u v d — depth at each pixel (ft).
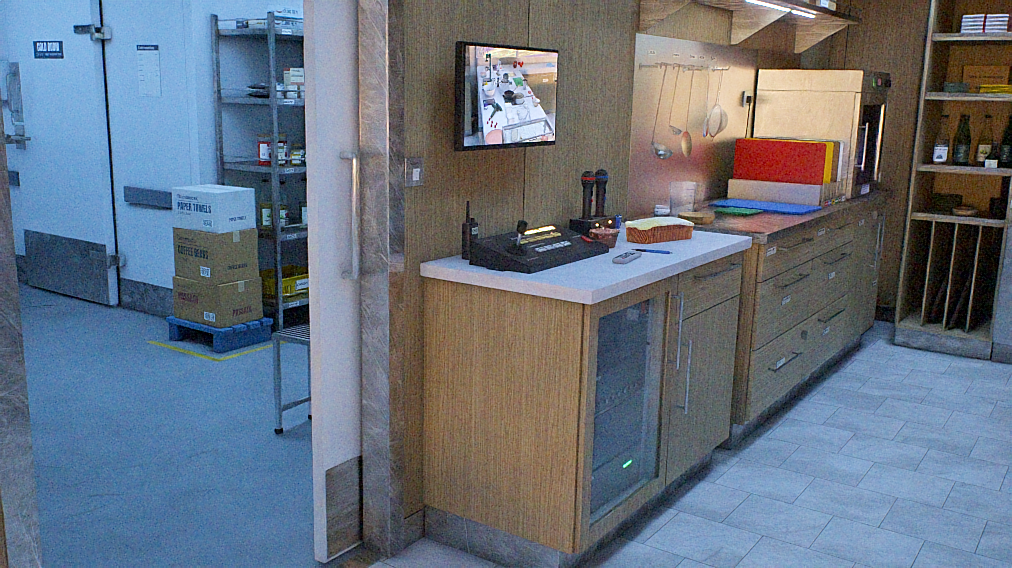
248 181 18.501
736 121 15.803
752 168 15.205
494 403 9.093
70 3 18.569
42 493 10.788
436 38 8.996
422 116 8.984
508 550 9.309
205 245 16.367
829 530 10.330
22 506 6.131
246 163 17.827
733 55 15.284
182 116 17.522
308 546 9.699
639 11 12.378
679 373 10.290
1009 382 15.896
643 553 9.718
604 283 8.492
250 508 10.532
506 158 10.269
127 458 11.840
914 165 17.257
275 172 16.901
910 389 15.387
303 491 11.003
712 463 12.121
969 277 17.222
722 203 14.498
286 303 17.579
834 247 14.735
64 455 11.887
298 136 19.428
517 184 10.522
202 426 12.997
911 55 18.869
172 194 16.692
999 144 18.174
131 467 11.568
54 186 19.970
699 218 12.419
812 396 14.912
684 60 13.734
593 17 11.406
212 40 17.285
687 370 10.167
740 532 10.234
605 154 12.145
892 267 19.736
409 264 9.131
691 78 13.371
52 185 20.009
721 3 13.863
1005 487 11.587
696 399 10.831
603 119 11.971
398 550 9.592
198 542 9.729
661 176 13.629
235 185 18.249
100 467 11.547
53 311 19.186
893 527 10.438
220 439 12.540
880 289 19.948
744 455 12.414
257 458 11.936
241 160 18.286
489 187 10.076
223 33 17.230
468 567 9.351
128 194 18.762
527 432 8.918
